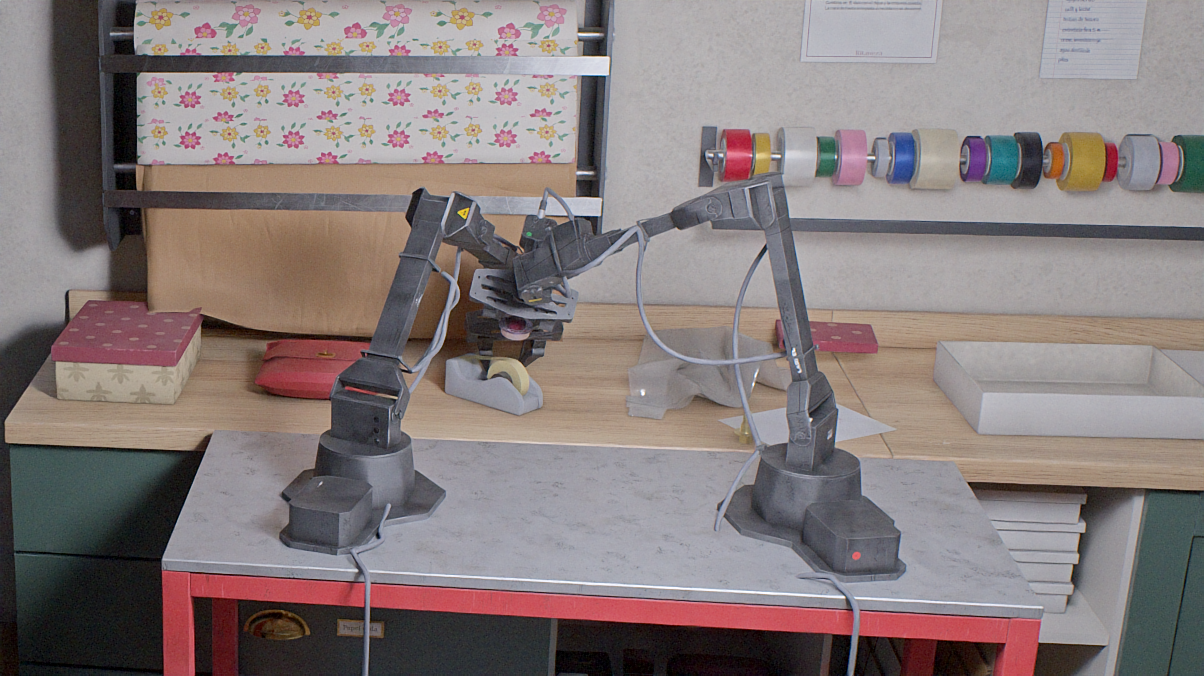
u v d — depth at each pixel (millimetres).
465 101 2933
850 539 2211
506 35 2913
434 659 2885
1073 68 2892
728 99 3017
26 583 2982
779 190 2317
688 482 2538
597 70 2874
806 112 2999
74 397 2956
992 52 2912
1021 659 2165
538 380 2978
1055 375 2882
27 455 2909
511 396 2823
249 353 3156
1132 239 2959
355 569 2309
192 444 2827
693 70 3013
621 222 3115
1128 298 2989
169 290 3140
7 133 3276
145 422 2852
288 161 3008
